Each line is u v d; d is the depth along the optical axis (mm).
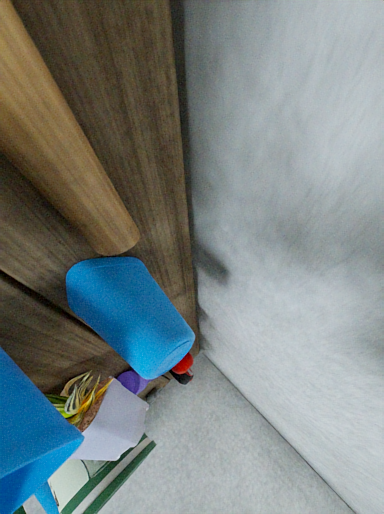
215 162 133
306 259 129
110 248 114
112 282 128
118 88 88
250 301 219
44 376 173
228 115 107
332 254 114
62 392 195
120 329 117
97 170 83
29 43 53
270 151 103
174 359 140
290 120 88
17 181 83
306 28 68
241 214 146
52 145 66
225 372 630
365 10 58
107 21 74
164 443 542
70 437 91
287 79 80
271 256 151
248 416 620
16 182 83
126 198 124
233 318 288
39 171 69
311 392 254
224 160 127
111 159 104
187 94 117
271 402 440
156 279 206
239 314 264
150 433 549
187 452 540
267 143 102
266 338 250
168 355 119
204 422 588
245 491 516
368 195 85
